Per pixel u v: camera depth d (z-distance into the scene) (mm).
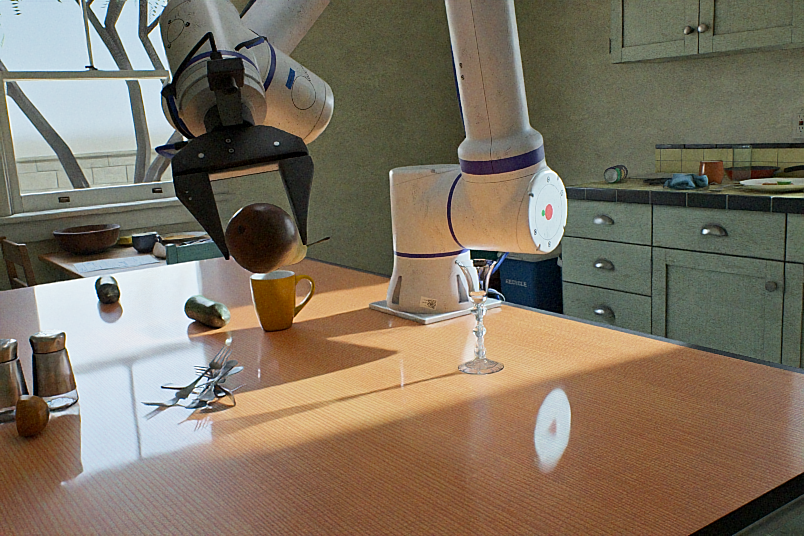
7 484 944
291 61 1021
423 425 1046
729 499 813
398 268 1625
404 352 1373
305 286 1966
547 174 1455
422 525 793
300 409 1130
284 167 856
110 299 1881
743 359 1249
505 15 1353
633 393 1120
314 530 796
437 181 1550
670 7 3098
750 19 2849
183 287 2039
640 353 1296
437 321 1561
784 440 944
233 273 2192
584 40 3850
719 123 3345
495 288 4657
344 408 1124
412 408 1109
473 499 840
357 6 4102
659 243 2921
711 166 2989
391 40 4248
